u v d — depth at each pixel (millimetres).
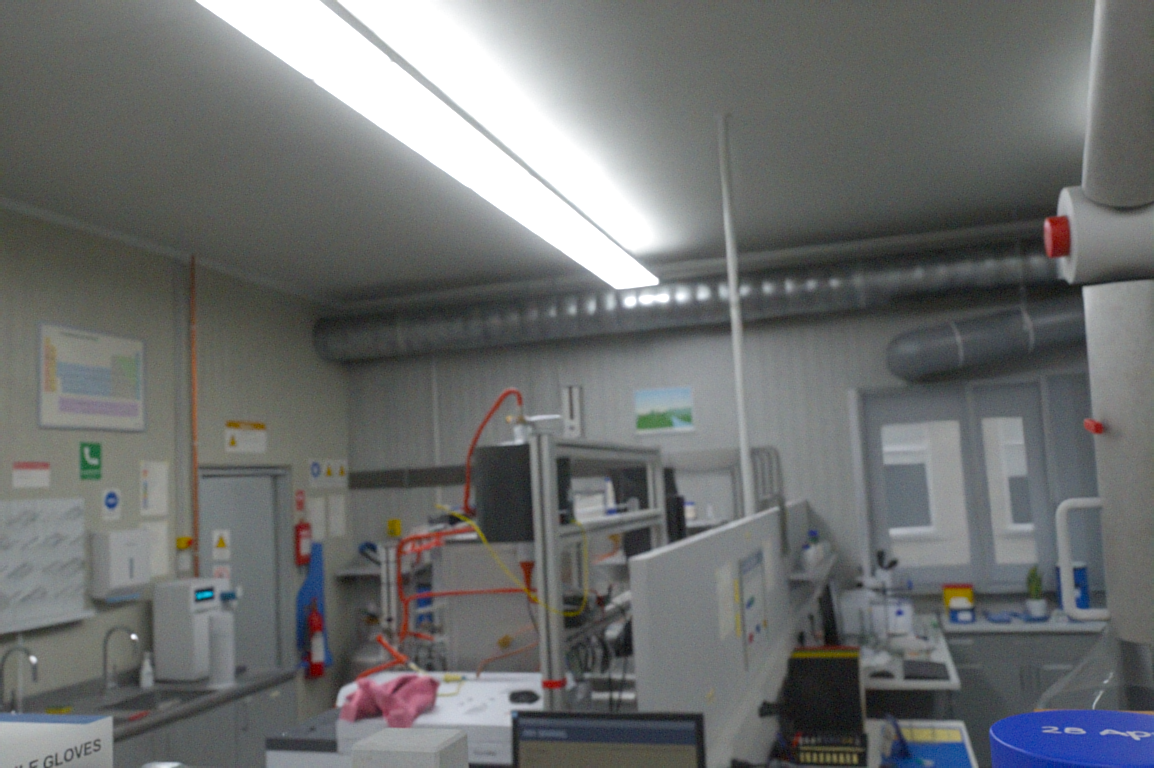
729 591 3179
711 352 6751
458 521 6503
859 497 6373
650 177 4892
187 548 5644
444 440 7302
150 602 5398
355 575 7432
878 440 6295
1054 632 5513
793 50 3515
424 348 7017
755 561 3778
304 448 6955
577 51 3430
